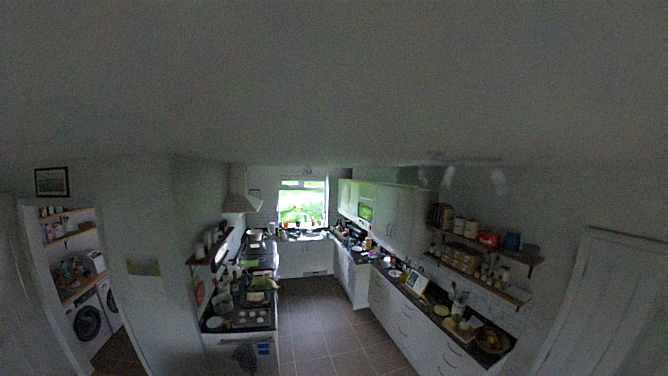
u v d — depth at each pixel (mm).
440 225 1781
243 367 1352
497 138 479
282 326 2471
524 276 1059
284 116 427
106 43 104
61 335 802
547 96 183
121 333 1656
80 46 92
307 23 136
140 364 1354
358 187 3354
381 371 1743
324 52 181
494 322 1220
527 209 1088
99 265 1665
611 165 504
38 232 810
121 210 998
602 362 381
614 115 148
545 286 893
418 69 199
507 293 1043
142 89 215
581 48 82
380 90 272
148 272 1082
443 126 438
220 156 1503
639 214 392
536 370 746
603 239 564
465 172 1661
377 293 2624
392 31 140
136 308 1068
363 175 3978
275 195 4146
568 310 682
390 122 451
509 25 98
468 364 1079
